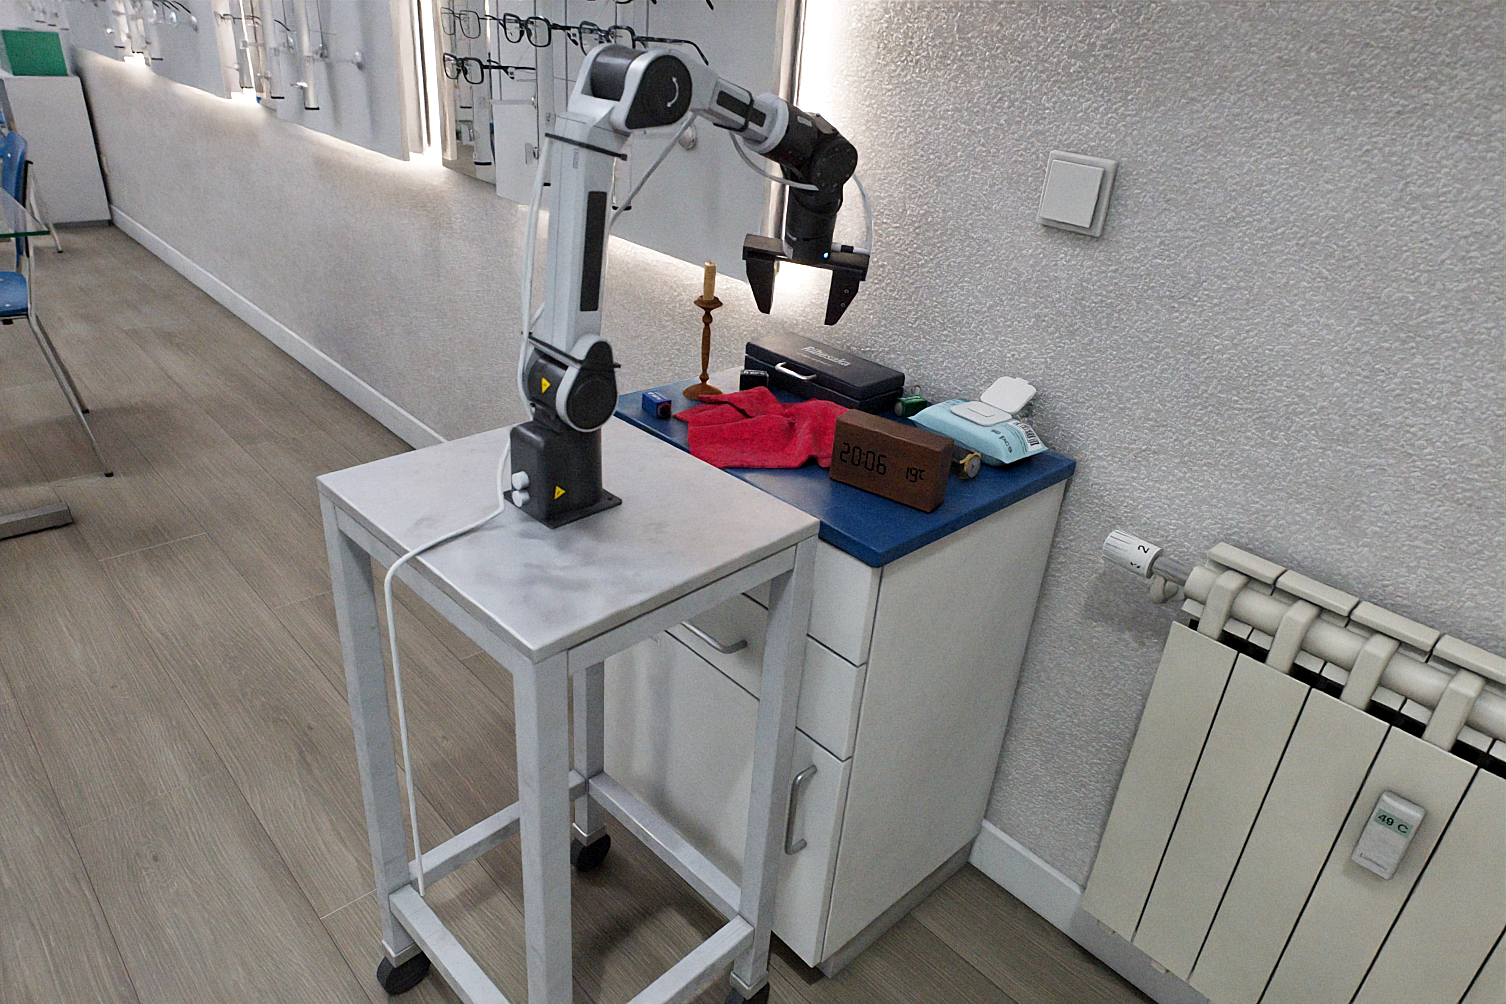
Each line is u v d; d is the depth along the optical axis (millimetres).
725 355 1783
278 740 1782
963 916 1549
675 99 854
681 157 1593
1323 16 975
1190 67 1077
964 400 1336
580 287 889
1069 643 1398
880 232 1450
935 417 1300
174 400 3098
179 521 2442
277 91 2423
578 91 879
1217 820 1188
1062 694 1431
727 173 1525
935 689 1275
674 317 1863
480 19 1633
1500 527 980
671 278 1838
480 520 939
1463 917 1009
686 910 1519
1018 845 1565
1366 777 1117
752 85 1438
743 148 1485
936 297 1407
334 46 2421
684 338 1857
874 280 1482
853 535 1061
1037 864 1535
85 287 4050
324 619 2122
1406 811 1004
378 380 3019
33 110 4601
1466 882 998
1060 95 1194
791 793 1209
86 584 2171
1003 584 1296
